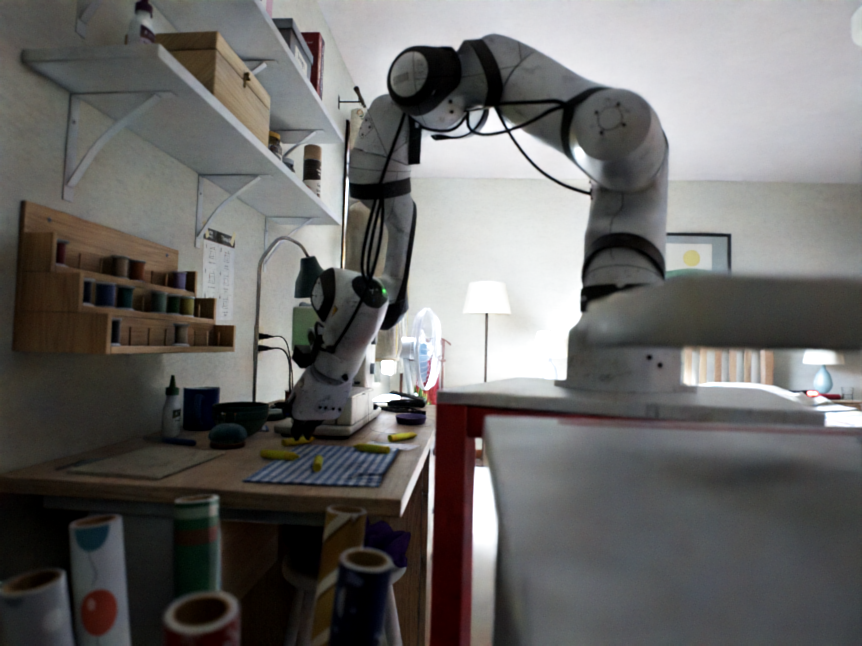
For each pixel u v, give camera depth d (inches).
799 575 5.35
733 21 94.17
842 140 144.28
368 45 106.37
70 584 37.81
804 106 125.48
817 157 157.69
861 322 7.69
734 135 144.41
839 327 7.69
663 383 27.45
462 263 188.50
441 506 25.50
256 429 44.95
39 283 32.62
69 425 37.65
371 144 36.47
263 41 51.37
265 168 52.46
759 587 5.07
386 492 30.09
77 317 32.34
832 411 130.91
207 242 57.05
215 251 58.89
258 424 44.77
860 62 105.09
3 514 32.11
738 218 182.36
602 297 28.39
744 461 11.12
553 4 91.72
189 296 49.24
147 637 31.08
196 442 42.90
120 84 35.37
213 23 48.46
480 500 134.63
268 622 59.77
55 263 32.97
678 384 27.92
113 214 41.86
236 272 64.38
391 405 71.84
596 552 5.93
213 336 49.80
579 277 185.39
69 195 36.95
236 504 29.44
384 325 41.45
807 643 4.06
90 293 34.02
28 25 32.90
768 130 140.14
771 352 176.25
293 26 56.41
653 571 5.43
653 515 7.32
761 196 182.11
